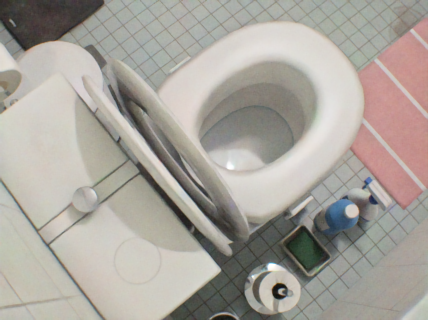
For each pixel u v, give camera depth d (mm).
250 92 1358
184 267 714
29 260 585
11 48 1646
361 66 1657
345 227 1322
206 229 689
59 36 1633
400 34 1688
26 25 1640
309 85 1111
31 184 736
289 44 1114
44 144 751
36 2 1661
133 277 710
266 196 1036
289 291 1134
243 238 844
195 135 1073
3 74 822
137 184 740
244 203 1032
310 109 1149
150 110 687
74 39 1657
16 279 494
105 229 724
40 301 512
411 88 1641
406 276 1167
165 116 661
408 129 1608
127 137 651
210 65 1098
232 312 1471
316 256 1478
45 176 740
